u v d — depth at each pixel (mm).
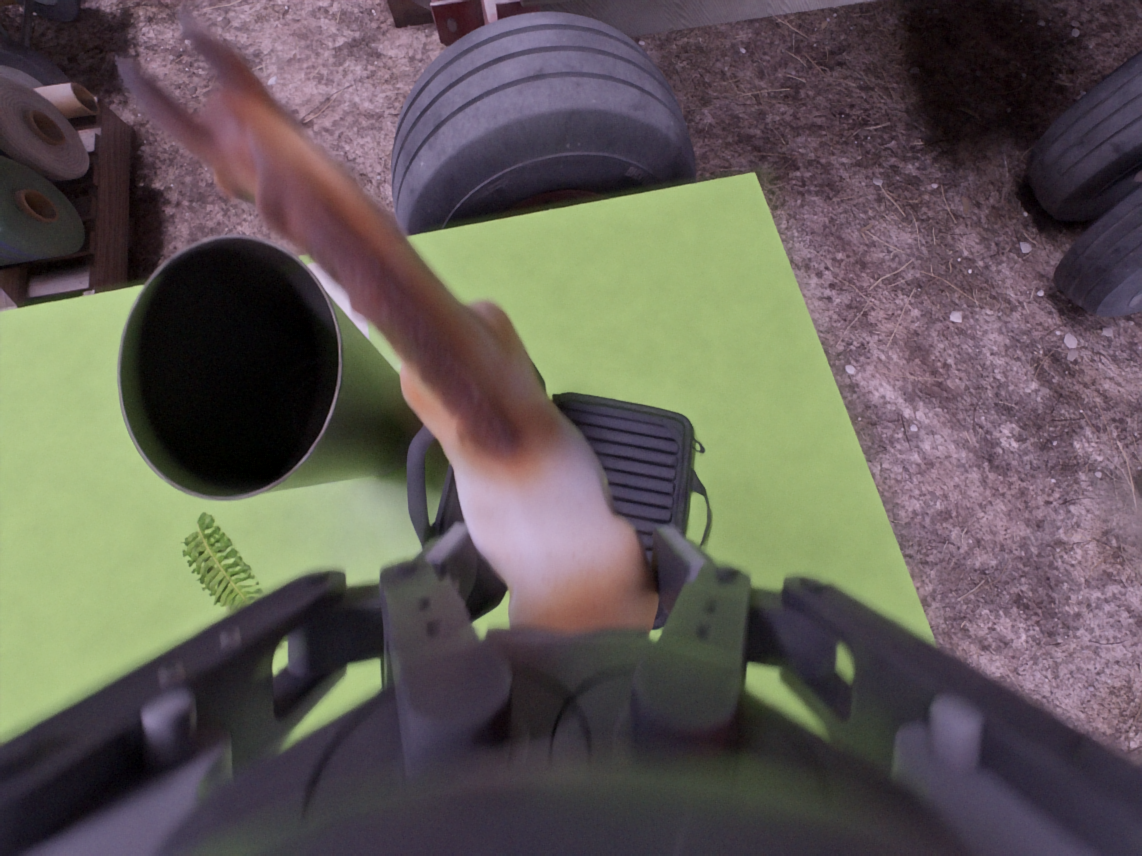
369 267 72
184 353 420
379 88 1703
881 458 1391
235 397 479
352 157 1627
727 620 66
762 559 619
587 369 682
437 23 1192
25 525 614
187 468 368
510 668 61
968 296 1529
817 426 666
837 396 678
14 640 580
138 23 1761
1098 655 1265
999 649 1265
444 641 59
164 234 1539
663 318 704
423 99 783
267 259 416
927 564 1317
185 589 598
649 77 795
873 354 1474
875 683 68
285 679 84
